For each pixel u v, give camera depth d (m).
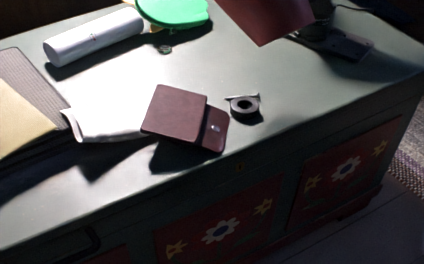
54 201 0.592
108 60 0.788
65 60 0.753
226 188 0.733
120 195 0.601
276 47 0.820
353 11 0.910
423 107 1.435
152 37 0.834
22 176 0.617
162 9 0.810
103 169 0.629
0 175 0.607
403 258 1.081
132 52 0.804
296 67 0.783
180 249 0.790
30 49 0.809
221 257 0.906
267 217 0.883
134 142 0.663
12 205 0.586
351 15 0.899
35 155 0.625
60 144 0.639
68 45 0.748
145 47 0.814
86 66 0.777
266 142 0.678
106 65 0.779
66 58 0.752
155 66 0.778
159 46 0.808
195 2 0.844
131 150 0.653
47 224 0.568
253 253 0.982
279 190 0.827
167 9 0.814
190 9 0.832
